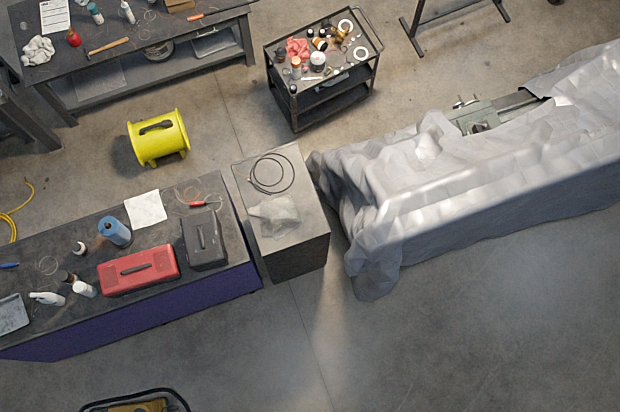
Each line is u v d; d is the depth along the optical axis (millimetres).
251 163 3894
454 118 4319
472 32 5565
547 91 4117
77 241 3753
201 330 4869
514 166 3585
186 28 4611
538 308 4908
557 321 4880
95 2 4675
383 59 5492
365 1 5649
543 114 4000
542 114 4001
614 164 3809
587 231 5074
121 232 3570
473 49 5519
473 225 4016
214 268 3699
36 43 4522
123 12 4650
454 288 4953
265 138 5295
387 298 4934
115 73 5152
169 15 4641
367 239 3528
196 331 4867
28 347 3791
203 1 4672
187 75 5454
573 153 3609
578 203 4806
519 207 4118
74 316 3633
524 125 3959
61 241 3753
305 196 3837
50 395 4735
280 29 5573
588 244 5045
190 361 4806
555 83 4108
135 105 5379
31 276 3696
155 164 5207
